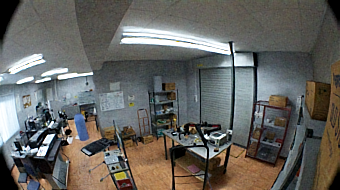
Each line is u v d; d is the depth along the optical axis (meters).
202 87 4.474
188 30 1.571
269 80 2.504
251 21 1.045
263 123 2.345
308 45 1.007
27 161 0.769
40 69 1.867
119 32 1.398
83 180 1.866
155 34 1.681
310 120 0.332
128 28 1.322
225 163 2.306
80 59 2.437
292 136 1.933
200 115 4.697
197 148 2.179
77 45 1.438
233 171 2.347
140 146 3.856
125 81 3.919
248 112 3.082
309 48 1.104
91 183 1.867
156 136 4.320
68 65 2.731
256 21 1.009
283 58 2.053
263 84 2.667
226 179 2.139
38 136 1.660
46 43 0.838
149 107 4.483
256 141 2.499
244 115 3.197
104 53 1.480
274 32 1.156
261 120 2.632
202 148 2.162
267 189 1.401
